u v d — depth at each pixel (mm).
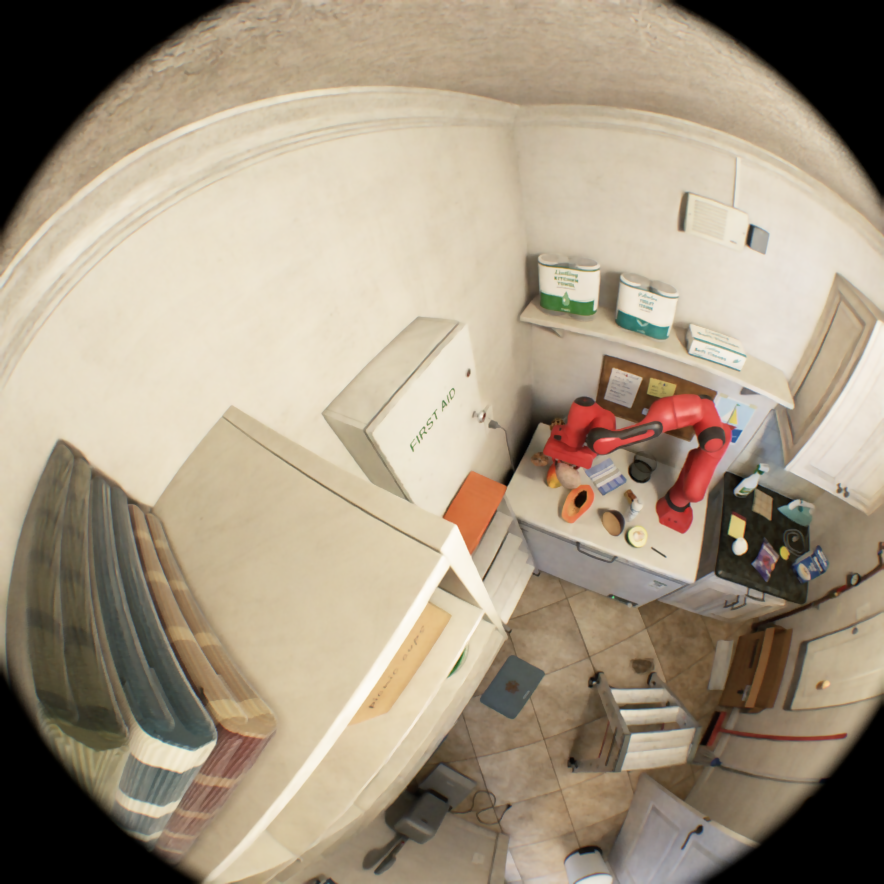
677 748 661
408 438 567
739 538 1001
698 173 462
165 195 156
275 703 144
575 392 1545
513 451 1746
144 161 91
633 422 1463
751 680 903
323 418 538
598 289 945
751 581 902
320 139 281
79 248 90
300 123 229
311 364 475
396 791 780
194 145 133
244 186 244
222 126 139
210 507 261
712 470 908
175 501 280
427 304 683
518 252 1008
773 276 527
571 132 586
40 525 60
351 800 246
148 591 140
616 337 959
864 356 236
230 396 365
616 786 963
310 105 204
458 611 431
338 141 310
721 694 1112
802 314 515
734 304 719
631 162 575
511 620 1901
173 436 301
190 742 61
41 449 119
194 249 236
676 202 596
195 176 174
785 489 1023
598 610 1802
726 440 792
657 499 1344
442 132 464
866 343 215
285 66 92
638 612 1712
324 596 191
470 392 728
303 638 174
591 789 1006
